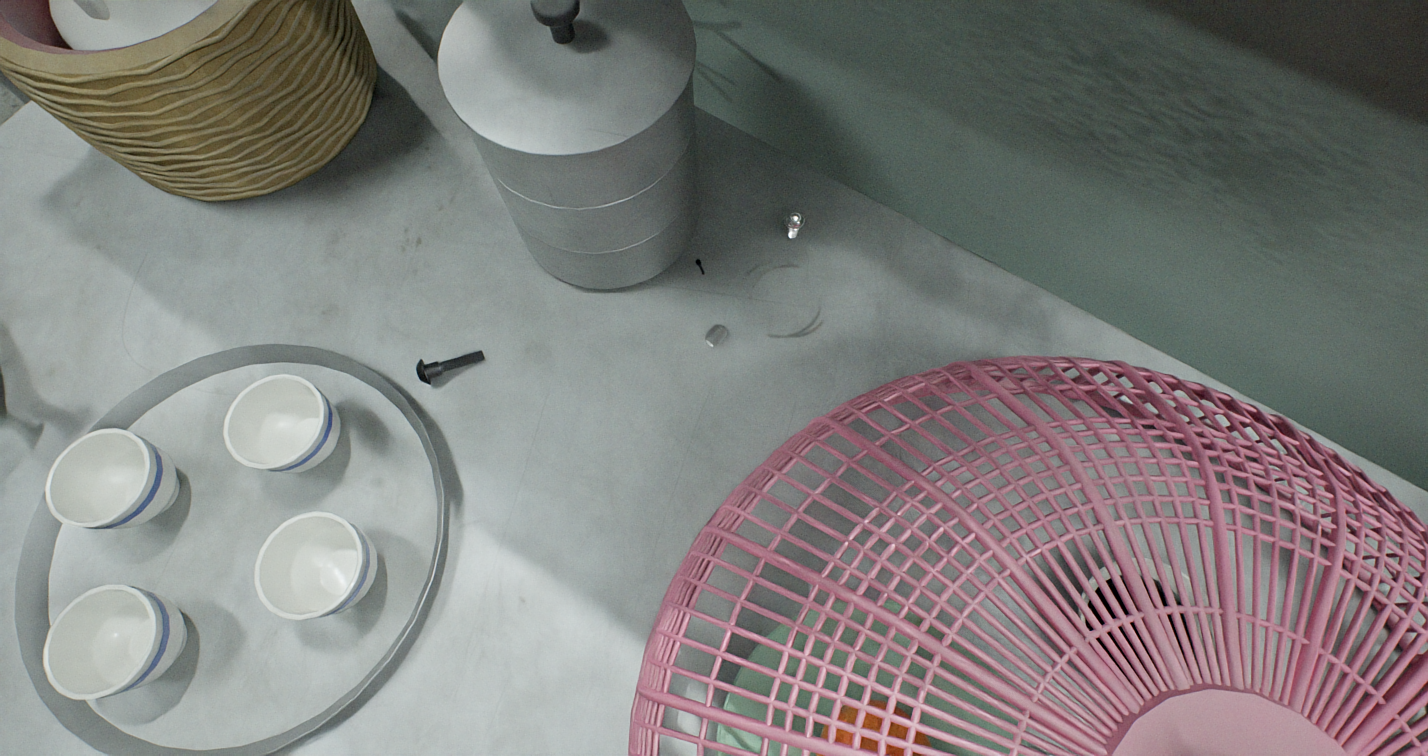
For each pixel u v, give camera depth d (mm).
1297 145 356
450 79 378
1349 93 324
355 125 549
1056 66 395
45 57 417
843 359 494
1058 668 273
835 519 458
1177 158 398
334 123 530
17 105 1161
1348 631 277
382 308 513
